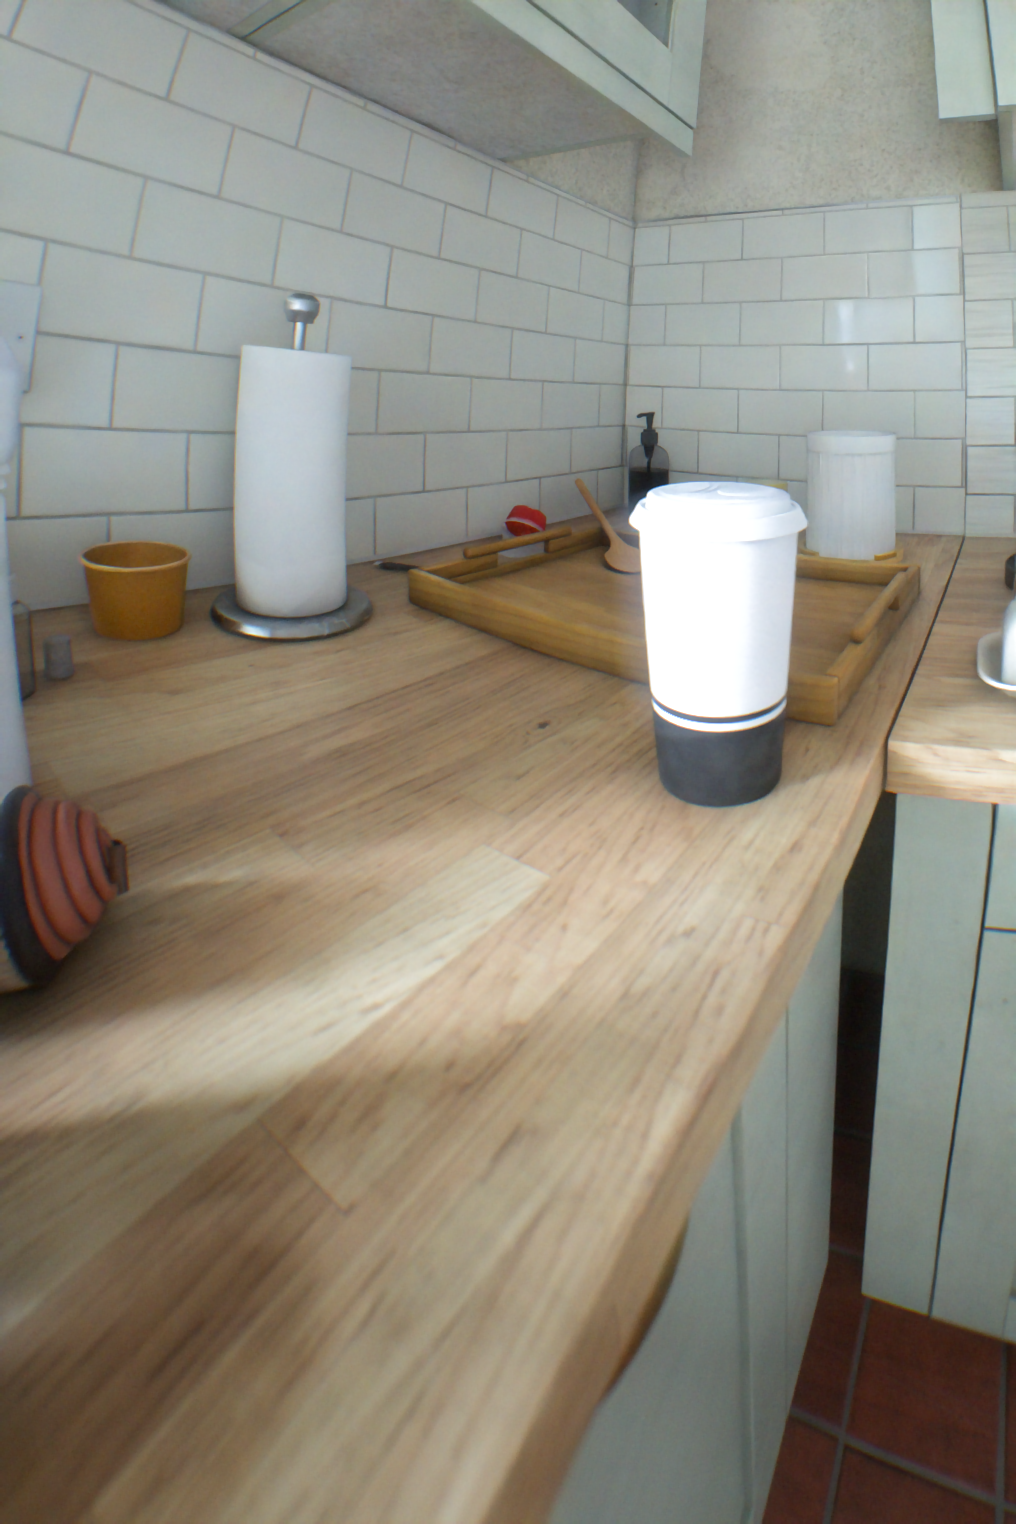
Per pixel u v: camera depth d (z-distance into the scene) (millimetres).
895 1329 220
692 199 1178
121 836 134
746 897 197
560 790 262
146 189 400
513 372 868
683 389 1100
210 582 416
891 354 998
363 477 609
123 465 361
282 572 386
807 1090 257
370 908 151
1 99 275
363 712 297
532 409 899
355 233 628
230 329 477
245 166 497
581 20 554
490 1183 67
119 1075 59
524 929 162
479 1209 60
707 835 239
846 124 1109
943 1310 199
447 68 591
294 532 400
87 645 255
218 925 117
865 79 1115
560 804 250
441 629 452
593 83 579
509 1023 117
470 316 796
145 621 293
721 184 1165
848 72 1128
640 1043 119
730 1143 172
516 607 456
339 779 226
